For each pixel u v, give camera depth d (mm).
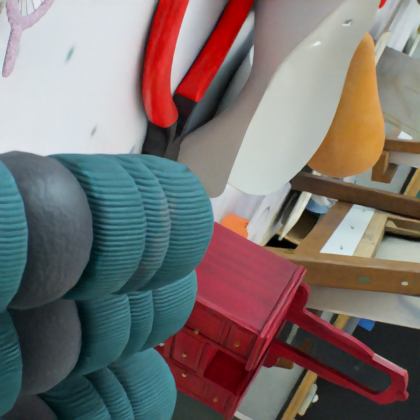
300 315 394
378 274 508
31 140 233
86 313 89
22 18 175
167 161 82
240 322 358
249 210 706
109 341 91
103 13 235
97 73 253
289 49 322
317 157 689
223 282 366
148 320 95
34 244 68
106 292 77
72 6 214
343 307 524
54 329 86
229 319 358
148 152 335
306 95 463
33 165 70
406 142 1190
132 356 109
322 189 834
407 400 2895
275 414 2579
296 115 465
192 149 364
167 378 110
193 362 408
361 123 675
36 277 69
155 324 96
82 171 74
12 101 210
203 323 374
